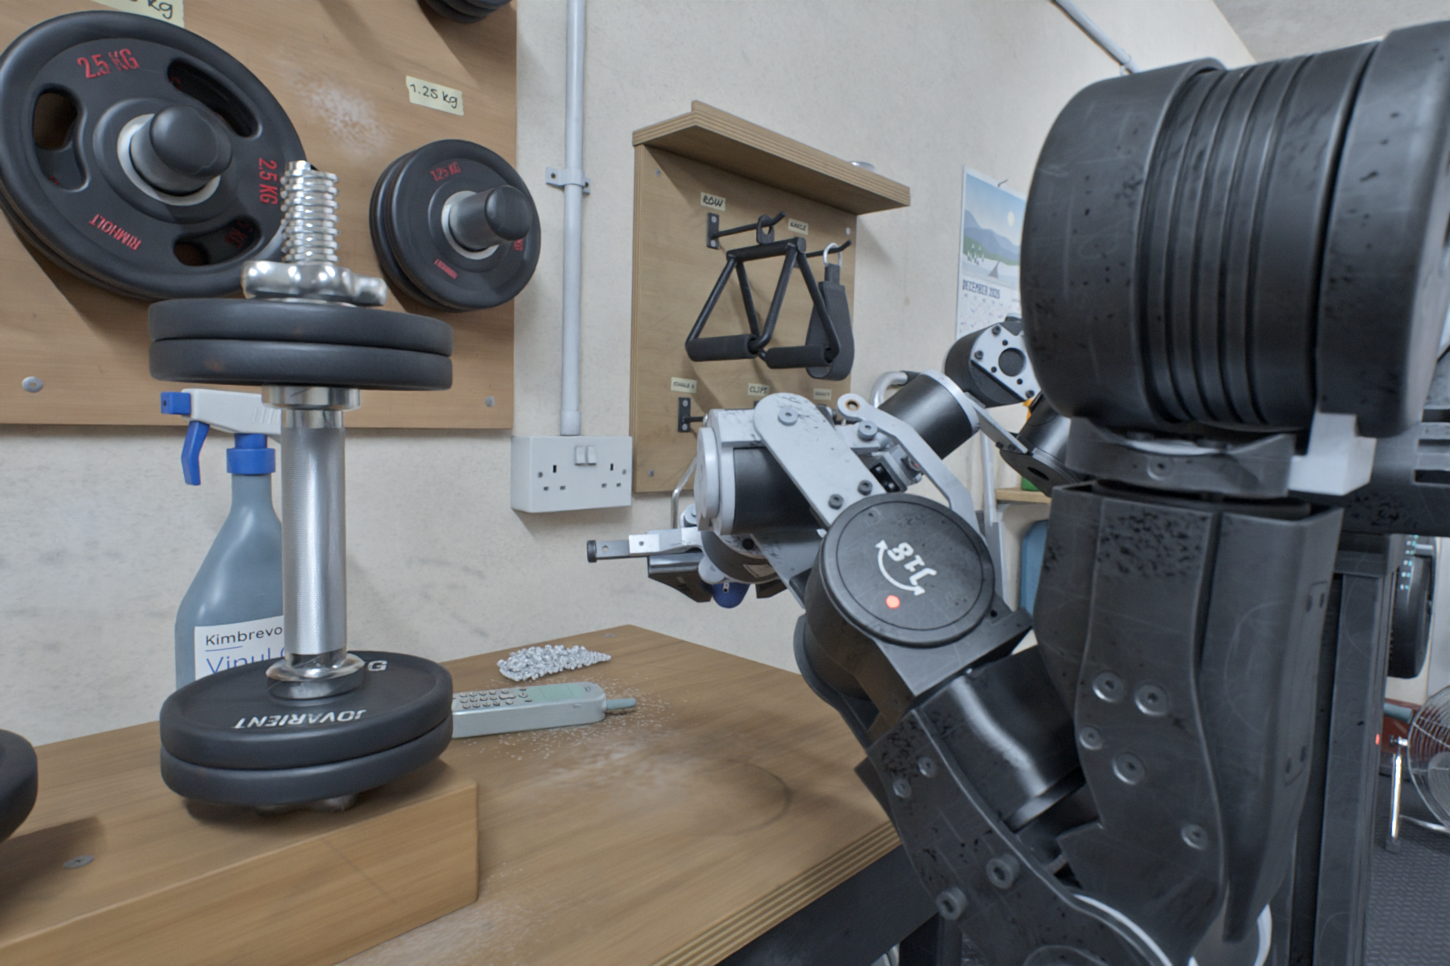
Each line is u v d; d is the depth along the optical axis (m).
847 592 0.293
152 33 0.600
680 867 0.475
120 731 0.650
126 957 0.324
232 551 0.608
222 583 0.602
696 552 0.466
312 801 0.357
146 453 0.694
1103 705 0.240
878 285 1.446
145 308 0.671
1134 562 0.232
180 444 0.711
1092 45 2.025
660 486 1.090
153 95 0.605
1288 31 2.863
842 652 0.308
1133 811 0.236
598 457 0.984
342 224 0.776
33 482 0.644
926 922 0.670
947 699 0.274
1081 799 0.287
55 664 0.662
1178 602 0.224
